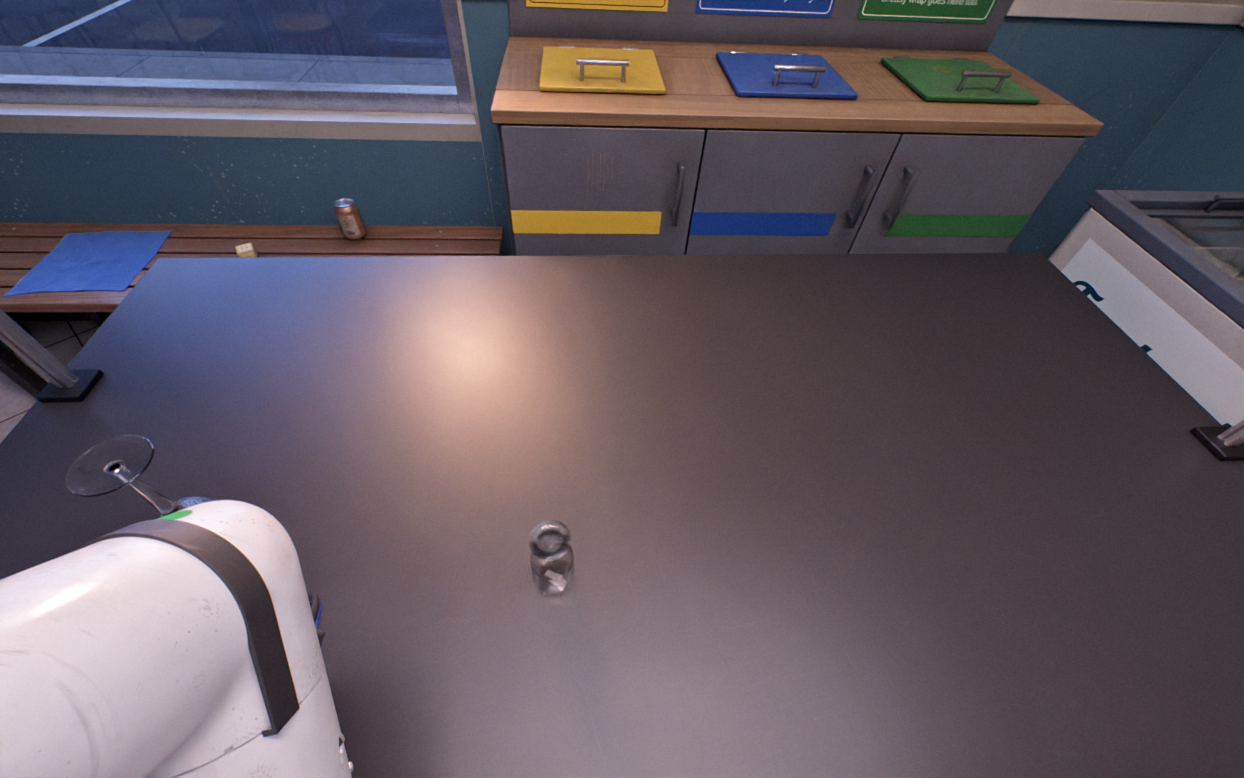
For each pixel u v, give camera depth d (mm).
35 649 180
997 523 716
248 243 1513
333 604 608
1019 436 819
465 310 958
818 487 741
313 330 906
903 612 630
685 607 623
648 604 623
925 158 1159
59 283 1429
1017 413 850
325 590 618
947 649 605
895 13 1349
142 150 1522
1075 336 985
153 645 209
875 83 1226
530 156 1106
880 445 795
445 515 688
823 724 550
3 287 1420
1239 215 1172
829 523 705
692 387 857
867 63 1321
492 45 1369
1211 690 588
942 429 821
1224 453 799
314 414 787
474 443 765
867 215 1262
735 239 1293
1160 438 829
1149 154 1654
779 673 580
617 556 661
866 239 1315
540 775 511
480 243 1642
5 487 687
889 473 762
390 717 537
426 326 925
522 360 880
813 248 1327
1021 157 1170
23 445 730
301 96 1502
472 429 782
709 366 890
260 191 1636
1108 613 640
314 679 293
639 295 1009
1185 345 1007
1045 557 686
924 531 703
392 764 511
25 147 1498
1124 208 1125
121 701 193
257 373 836
